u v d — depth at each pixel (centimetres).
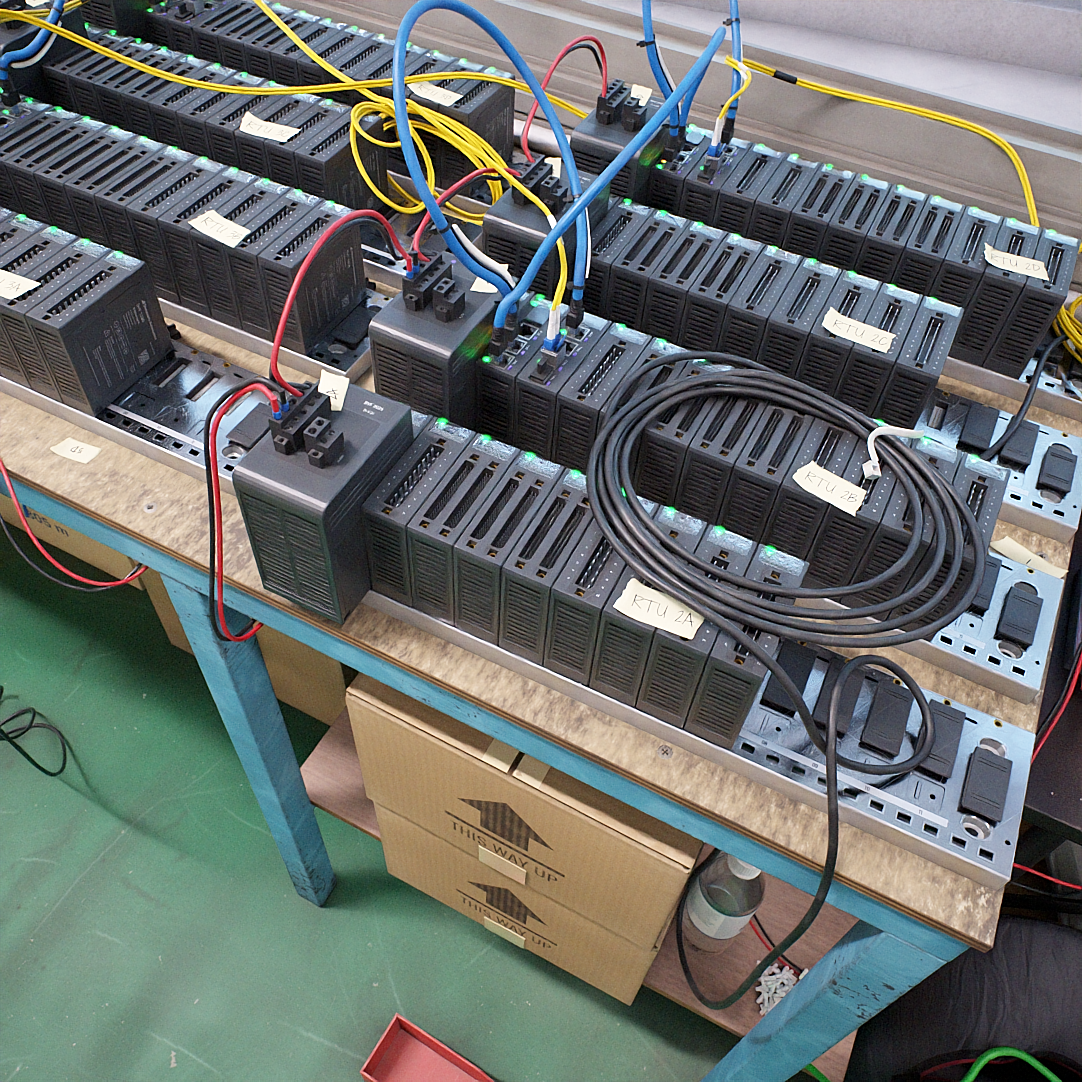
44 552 72.9
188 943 128.2
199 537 70.2
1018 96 192.5
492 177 73.6
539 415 68.5
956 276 78.8
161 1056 119.7
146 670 153.6
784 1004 83.4
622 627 55.4
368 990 125.6
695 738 59.8
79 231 82.7
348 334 81.4
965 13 199.2
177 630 151.0
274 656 139.5
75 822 137.7
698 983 102.6
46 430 76.1
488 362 67.8
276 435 57.2
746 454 63.3
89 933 128.4
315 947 128.6
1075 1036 87.3
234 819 139.1
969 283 86.7
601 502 59.6
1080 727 75.8
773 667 52.7
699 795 59.4
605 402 65.9
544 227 73.2
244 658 84.1
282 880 134.0
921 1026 94.2
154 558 72.9
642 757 60.9
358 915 131.5
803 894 109.0
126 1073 118.4
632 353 69.1
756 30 214.8
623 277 76.0
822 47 208.6
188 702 150.4
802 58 94.7
